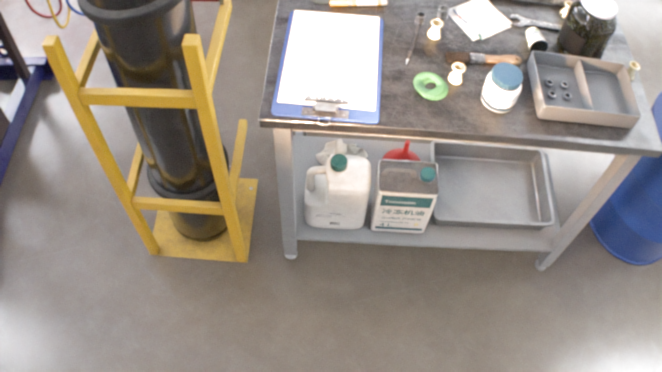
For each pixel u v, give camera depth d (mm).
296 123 1214
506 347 1743
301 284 1843
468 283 1858
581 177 2090
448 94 1263
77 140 2111
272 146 2118
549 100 1262
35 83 2203
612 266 1896
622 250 1871
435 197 1574
